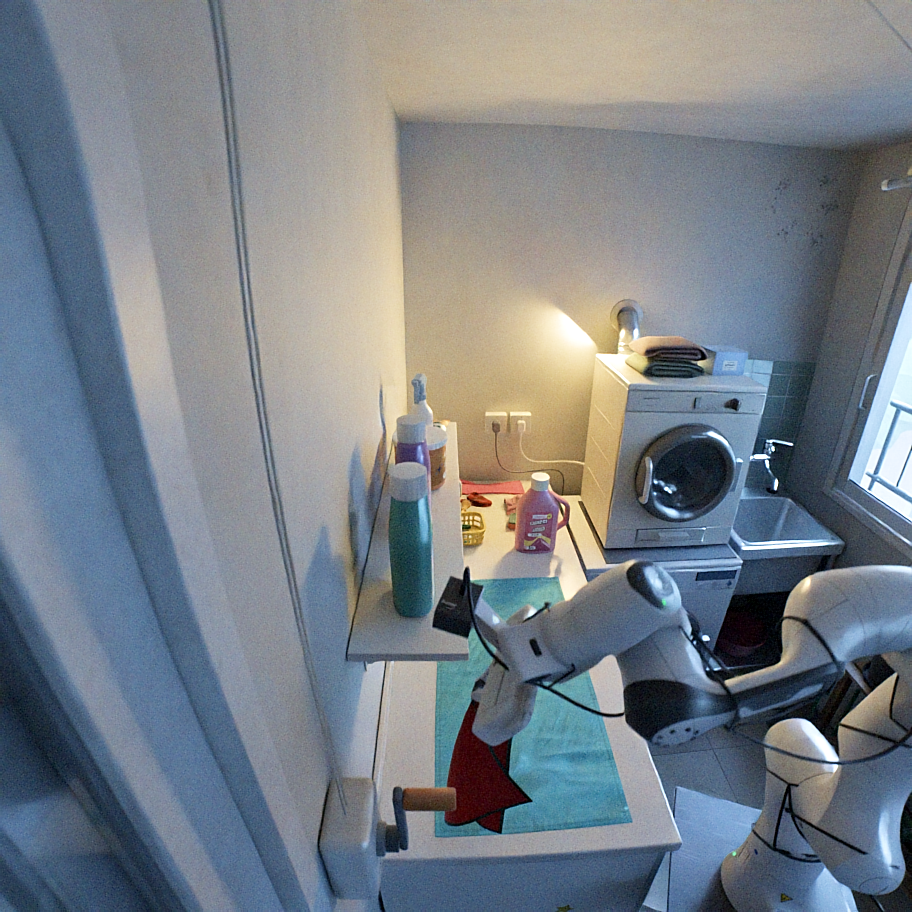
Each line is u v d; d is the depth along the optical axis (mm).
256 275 409
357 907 741
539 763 1037
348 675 784
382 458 1282
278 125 438
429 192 1749
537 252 1854
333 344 718
